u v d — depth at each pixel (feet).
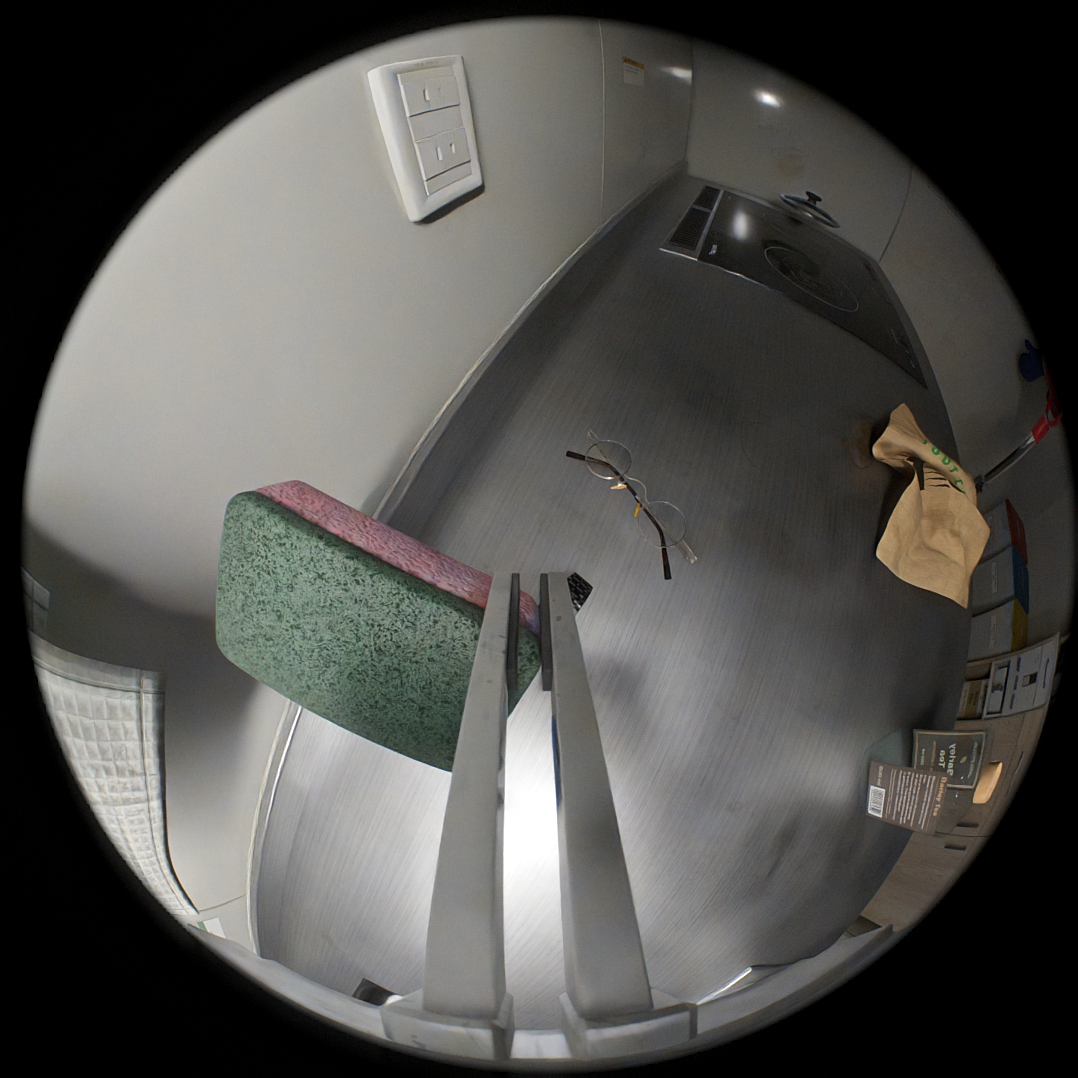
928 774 0.360
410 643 0.278
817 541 0.858
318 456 0.534
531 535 0.904
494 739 0.169
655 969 0.474
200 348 0.245
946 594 0.697
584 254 1.077
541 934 0.560
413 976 0.461
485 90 0.273
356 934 0.523
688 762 0.710
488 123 0.370
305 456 0.505
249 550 0.245
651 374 1.057
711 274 1.271
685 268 1.284
